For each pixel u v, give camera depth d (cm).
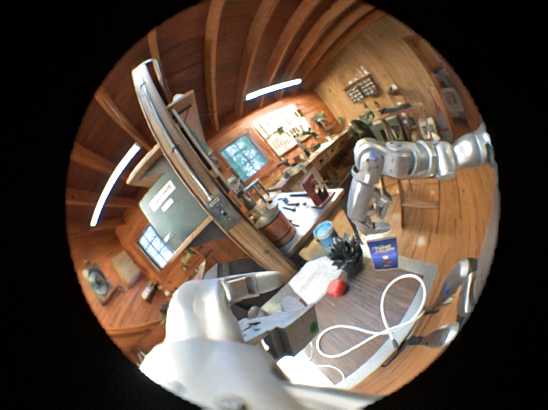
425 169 13.2
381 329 17.4
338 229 172.8
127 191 102.1
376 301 25.6
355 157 18.4
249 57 80.4
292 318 6.2
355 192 21.4
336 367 14.2
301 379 14.0
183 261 158.7
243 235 48.7
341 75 181.4
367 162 17.0
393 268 29.2
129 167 84.2
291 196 124.4
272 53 97.6
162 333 83.9
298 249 66.5
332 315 30.9
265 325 5.7
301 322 6.1
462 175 50.4
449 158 9.2
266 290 12.4
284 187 167.8
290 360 22.2
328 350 20.7
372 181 18.5
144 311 71.1
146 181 42.1
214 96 107.1
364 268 37.7
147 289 103.5
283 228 64.6
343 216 186.6
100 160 30.2
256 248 50.9
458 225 42.6
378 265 31.8
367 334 18.8
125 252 102.8
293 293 48.3
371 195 20.4
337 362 15.6
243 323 10.6
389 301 22.6
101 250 50.0
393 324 16.1
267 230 63.0
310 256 132.0
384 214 23.0
